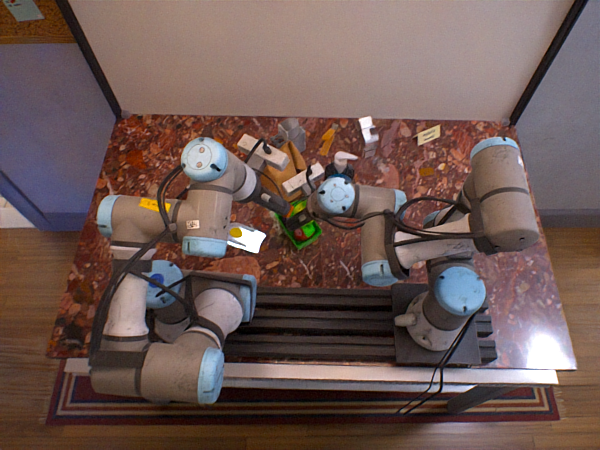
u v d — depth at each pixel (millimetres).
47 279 2048
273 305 1057
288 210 802
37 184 1853
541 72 1165
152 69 1216
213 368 614
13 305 1988
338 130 1337
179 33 1114
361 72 1208
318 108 1330
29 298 2004
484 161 705
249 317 849
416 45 1128
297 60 1179
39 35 1213
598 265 2082
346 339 994
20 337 1918
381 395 1801
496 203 663
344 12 1053
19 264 2084
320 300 1038
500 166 686
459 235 668
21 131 1569
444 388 1598
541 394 1801
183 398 616
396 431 1742
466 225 682
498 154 697
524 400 1791
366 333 1031
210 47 1149
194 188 638
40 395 1804
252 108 1337
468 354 972
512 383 993
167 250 1145
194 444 1719
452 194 1227
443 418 1759
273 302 1036
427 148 1304
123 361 609
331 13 1056
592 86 1408
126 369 611
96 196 1224
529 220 641
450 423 1755
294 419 1758
